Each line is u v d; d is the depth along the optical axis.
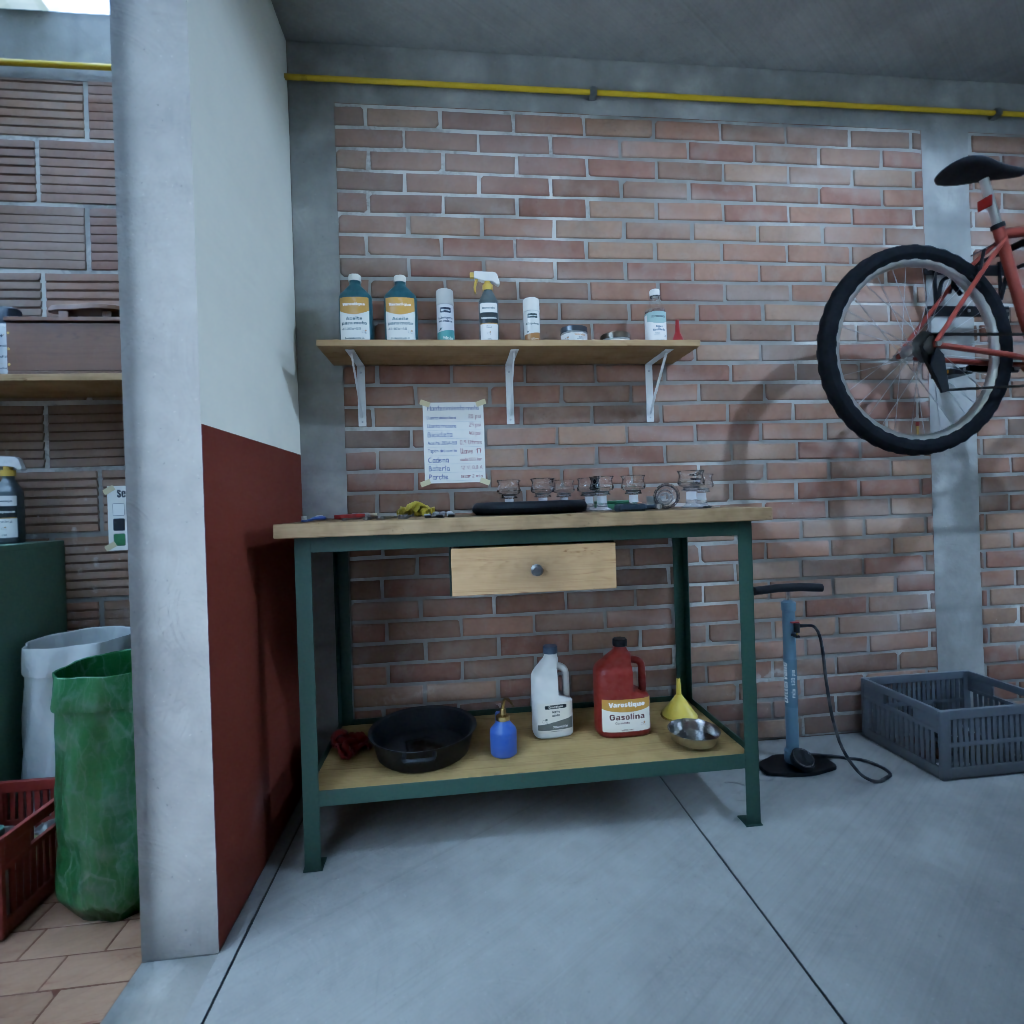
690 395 1.885
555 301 1.838
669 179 1.882
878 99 1.964
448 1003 0.944
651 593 1.869
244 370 1.301
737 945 1.046
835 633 1.948
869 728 1.889
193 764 1.062
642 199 1.871
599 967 1.007
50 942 1.107
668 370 1.876
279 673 1.476
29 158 1.658
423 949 1.060
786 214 1.924
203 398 1.082
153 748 1.054
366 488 1.764
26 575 1.513
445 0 1.619
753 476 1.909
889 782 1.611
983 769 1.617
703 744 1.460
